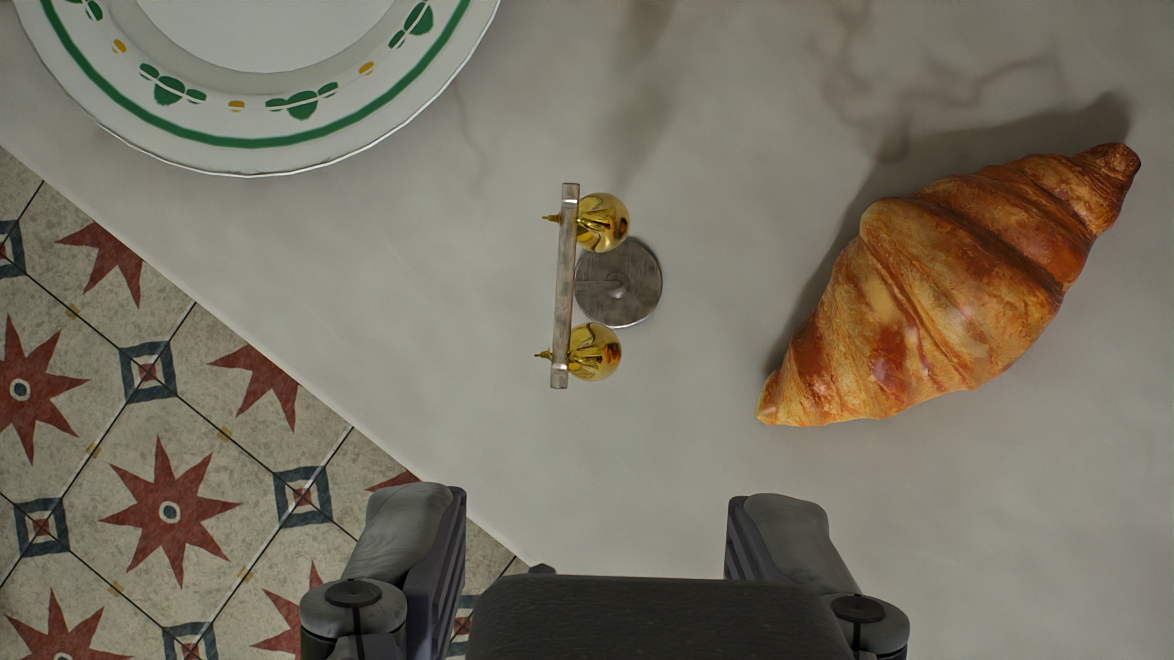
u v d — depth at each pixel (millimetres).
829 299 412
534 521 456
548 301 450
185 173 470
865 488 435
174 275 474
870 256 403
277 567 1292
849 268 406
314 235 463
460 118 451
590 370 355
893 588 435
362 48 447
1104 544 423
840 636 78
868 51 426
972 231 387
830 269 432
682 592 81
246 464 1290
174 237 473
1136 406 418
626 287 441
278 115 448
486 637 75
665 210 441
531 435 454
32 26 458
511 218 450
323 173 461
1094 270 418
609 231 350
